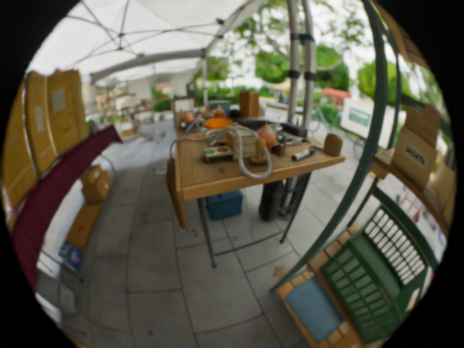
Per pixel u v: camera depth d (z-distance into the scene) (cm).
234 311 53.5
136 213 112.9
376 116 12.6
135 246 84.3
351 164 200.9
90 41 67.0
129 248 81.6
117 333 23.6
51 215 32.7
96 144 101.6
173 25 143.8
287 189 99.8
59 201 43.7
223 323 47.0
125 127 511.3
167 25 138.6
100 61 143.7
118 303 43.4
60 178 47.5
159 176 166.8
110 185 146.0
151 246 86.9
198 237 97.6
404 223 18.6
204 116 101.2
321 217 108.8
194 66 442.6
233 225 107.7
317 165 38.5
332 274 25.7
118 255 74.2
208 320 48.2
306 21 36.2
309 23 35.9
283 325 42.5
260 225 107.1
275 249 88.0
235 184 31.0
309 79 56.4
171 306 52.8
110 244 80.1
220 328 44.3
